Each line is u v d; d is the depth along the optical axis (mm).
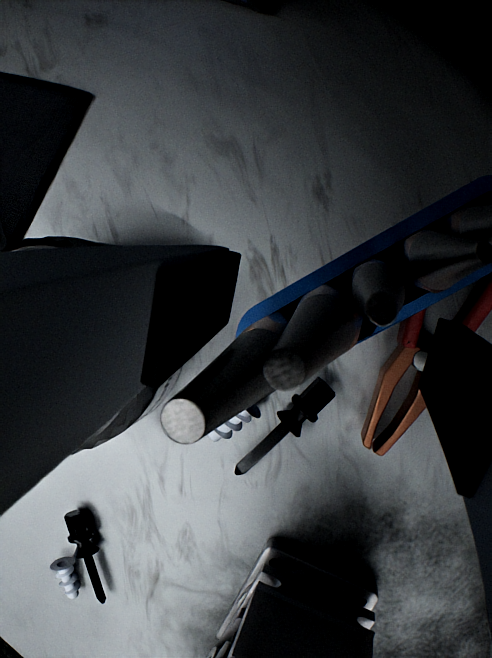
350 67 130
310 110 146
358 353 168
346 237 158
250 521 209
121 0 162
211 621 232
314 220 162
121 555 248
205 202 181
